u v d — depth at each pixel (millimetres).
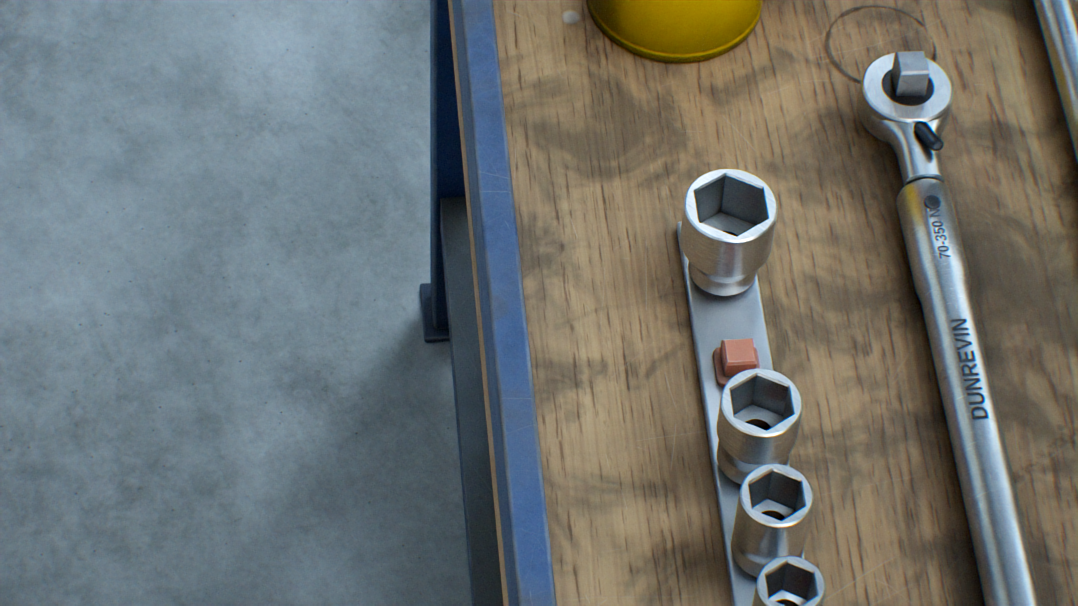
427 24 2360
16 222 2218
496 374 1033
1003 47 1208
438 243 2067
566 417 1081
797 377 1095
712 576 1038
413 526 2050
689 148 1167
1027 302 1121
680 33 1181
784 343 1106
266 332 2156
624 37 1195
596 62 1196
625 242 1135
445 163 1993
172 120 2288
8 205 2228
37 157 2260
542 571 979
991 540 1023
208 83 2313
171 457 2082
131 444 2089
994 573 1015
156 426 2099
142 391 2119
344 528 2048
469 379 1925
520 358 1036
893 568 1042
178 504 2057
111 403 2111
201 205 2233
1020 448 1077
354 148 2273
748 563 1023
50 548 2030
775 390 1041
